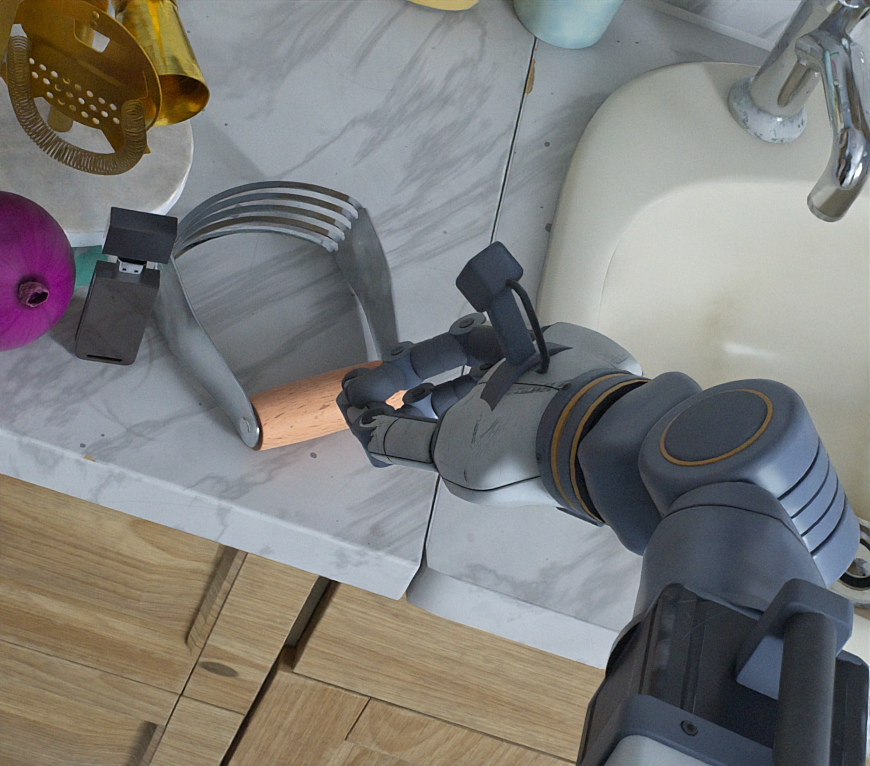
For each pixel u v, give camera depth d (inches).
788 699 22.90
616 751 23.18
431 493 41.33
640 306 50.76
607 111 48.49
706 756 23.16
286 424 39.97
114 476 39.58
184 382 40.99
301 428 40.18
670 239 49.29
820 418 53.16
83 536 43.76
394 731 47.76
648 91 49.25
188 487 39.66
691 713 24.12
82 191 42.09
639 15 51.31
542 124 48.14
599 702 26.71
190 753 50.21
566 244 45.68
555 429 32.01
